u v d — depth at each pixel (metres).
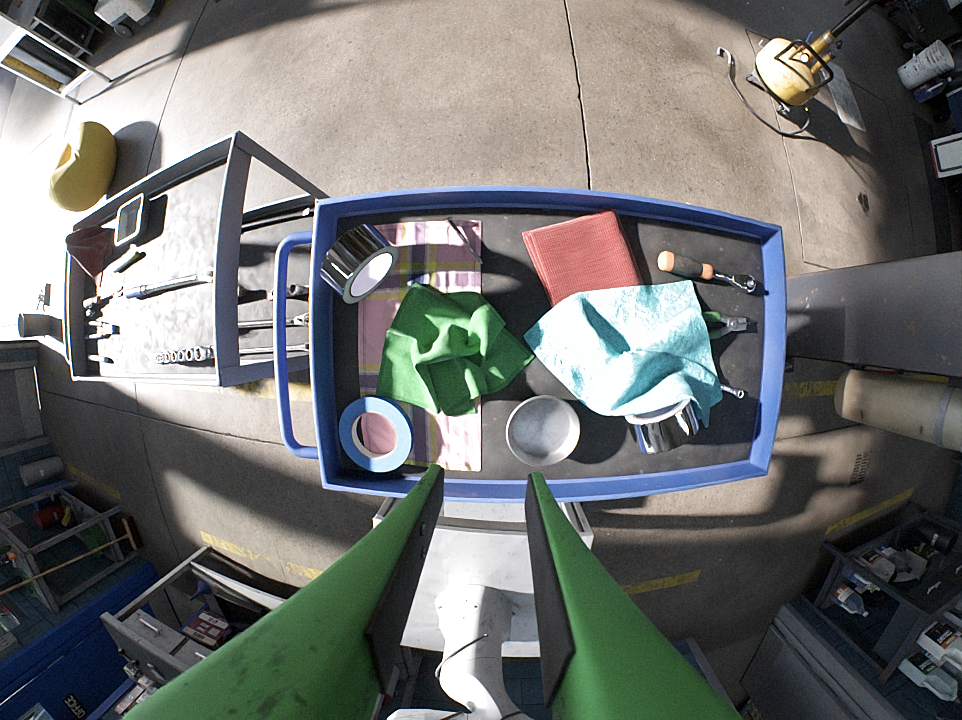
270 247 0.803
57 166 0.988
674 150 1.221
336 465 0.501
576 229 0.457
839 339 0.633
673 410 0.389
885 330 0.463
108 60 1.179
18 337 1.486
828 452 1.320
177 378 0.470
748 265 0.458
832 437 1.311
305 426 1.384
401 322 0.463
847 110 1.089
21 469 1.180
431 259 0.475
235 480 1.434
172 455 1.448
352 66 1.219
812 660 0.963
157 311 0.478
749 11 1.061
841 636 0.934
